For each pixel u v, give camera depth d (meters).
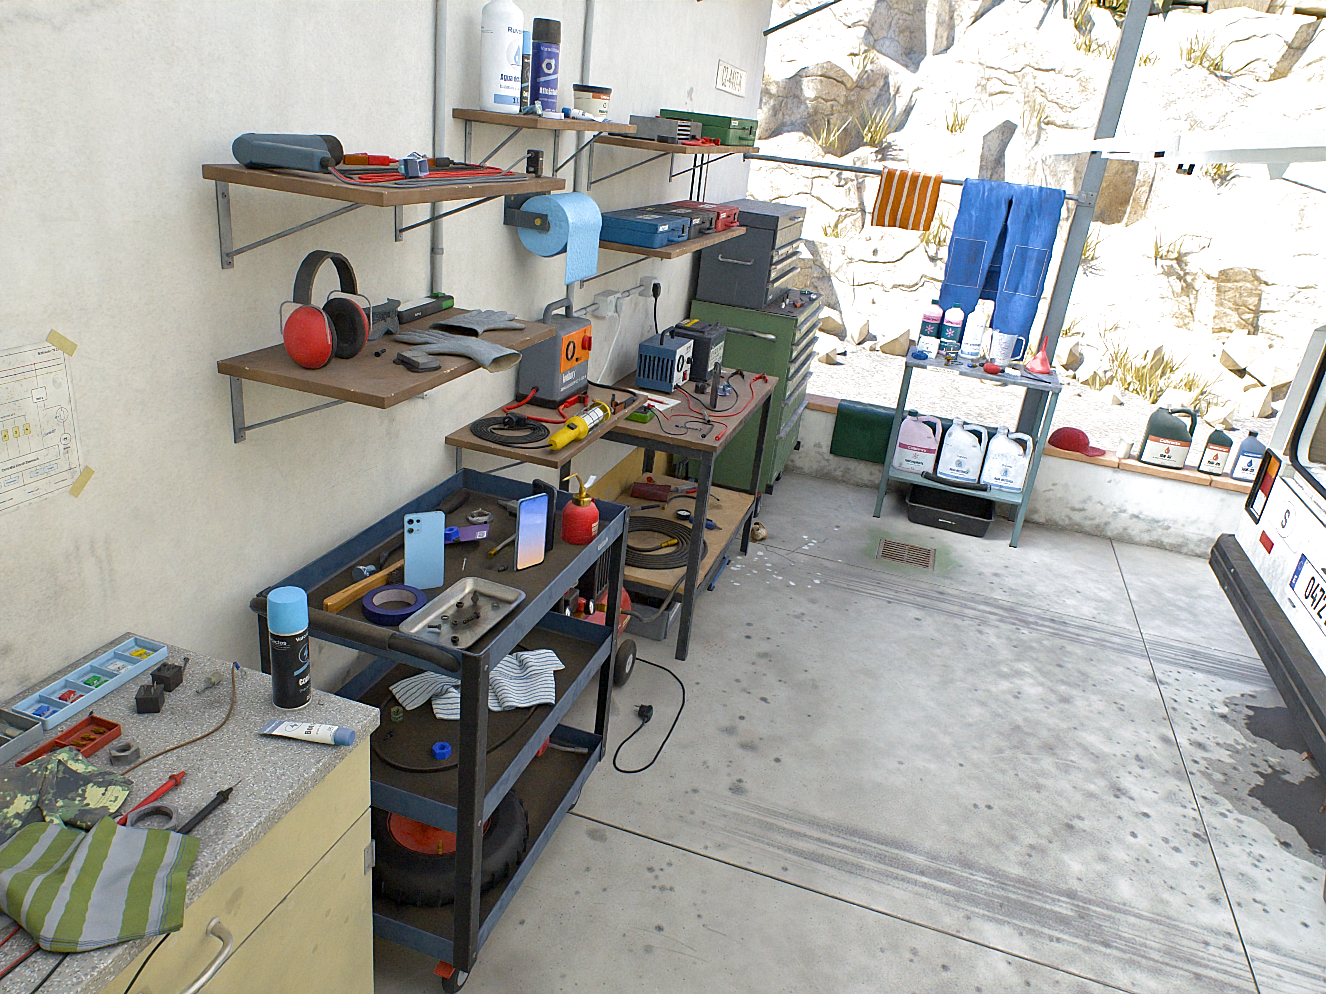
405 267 1.936
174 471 1.449
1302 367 3.156
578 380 2.652
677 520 3.559
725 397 3.345
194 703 1.283
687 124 2.762
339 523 1.907
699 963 2.030
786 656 3.244
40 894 0.922
